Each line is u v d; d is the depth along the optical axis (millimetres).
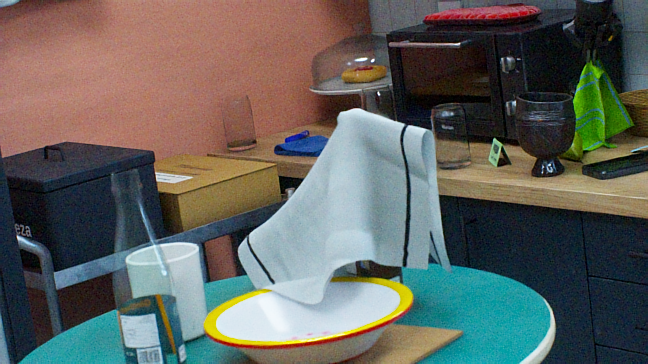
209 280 3872
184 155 3762
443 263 1698
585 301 3054
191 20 3850
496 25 3509
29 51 3565
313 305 1667
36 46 3575
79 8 3642
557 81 3423
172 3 3810
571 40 3218
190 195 3351
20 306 2887
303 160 3614
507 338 1567
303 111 4105
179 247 1751
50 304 3125
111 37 3704
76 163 3260
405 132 1637
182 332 1698
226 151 3865
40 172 3214
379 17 4184
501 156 3352
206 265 3862
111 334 1774
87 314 3718
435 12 4012
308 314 1662
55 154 3408
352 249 1613
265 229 1797
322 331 1640
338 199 1638
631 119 3315
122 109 3739
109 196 3224
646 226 2887
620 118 3316
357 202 1640
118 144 3739
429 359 1537
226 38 3924
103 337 1766
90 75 3674
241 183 3438
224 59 3925
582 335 3083
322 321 1656
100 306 3740
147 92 3782
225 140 3946
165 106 3819
